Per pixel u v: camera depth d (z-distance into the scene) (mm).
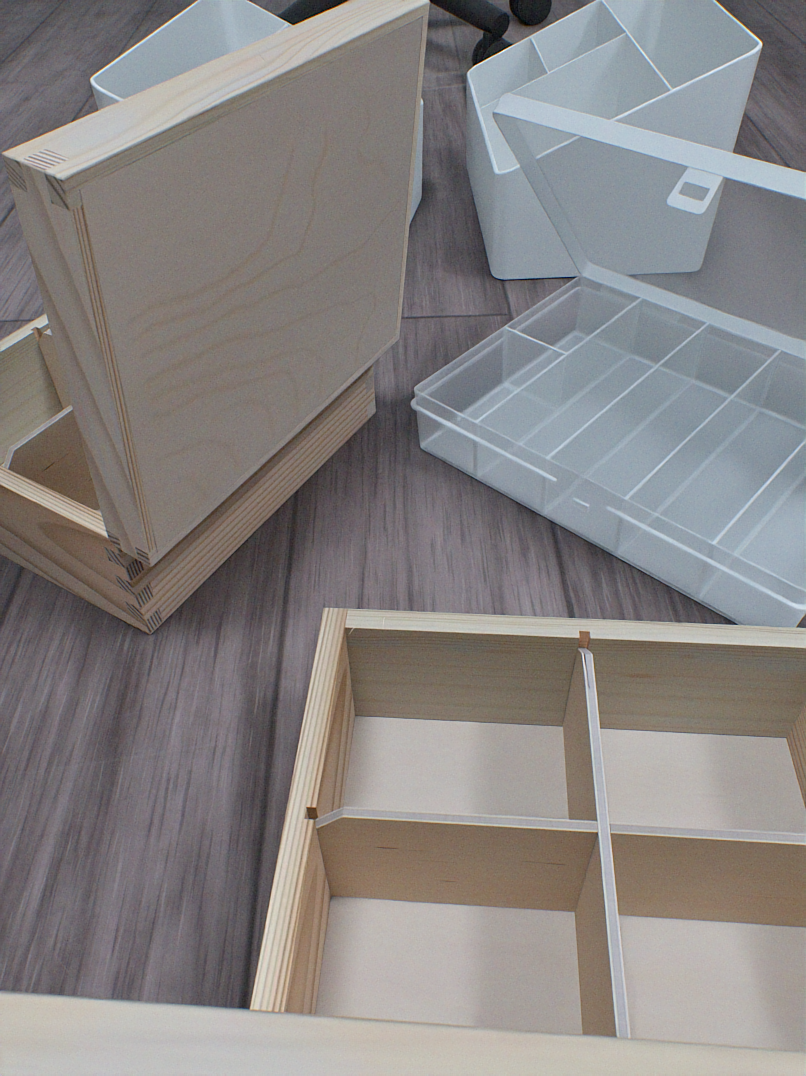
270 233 359
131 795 383
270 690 421
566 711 386
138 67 619
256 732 405
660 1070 87
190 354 348
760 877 304
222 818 374
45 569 468
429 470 535
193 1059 89
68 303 294
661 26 779
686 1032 308
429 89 1030
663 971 322
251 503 486
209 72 314
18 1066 89
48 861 362
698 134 621
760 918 329
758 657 351
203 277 333
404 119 413
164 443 360
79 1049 89
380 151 407
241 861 360
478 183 760
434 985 321
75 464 482
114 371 313
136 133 278
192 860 361
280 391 426
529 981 321
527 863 310
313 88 341
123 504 368
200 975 329
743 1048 88
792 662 352
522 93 729
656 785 376
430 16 1251
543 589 463
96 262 282
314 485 528
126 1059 89
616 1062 87
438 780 380
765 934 331
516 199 650
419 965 326
